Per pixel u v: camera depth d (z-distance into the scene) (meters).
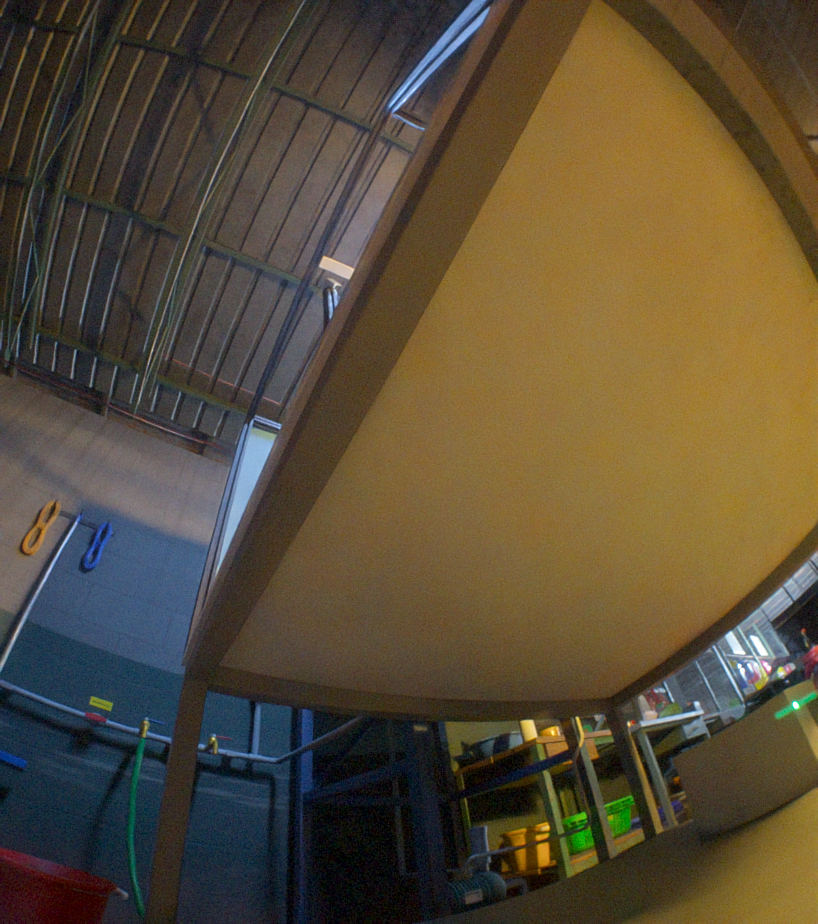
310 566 0.536
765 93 0.153
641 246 0.298
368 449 0.429
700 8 0.134
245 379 3.075
